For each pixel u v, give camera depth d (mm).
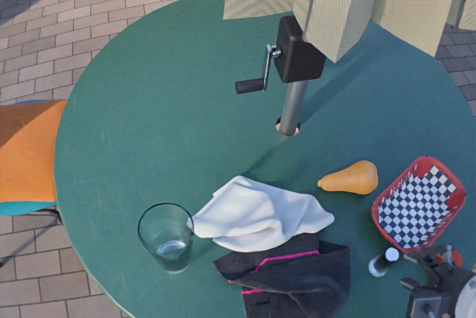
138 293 736
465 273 544
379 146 944
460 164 934
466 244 823
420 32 443
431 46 446
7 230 1505
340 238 821
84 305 1388
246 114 966
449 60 2196
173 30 1101
